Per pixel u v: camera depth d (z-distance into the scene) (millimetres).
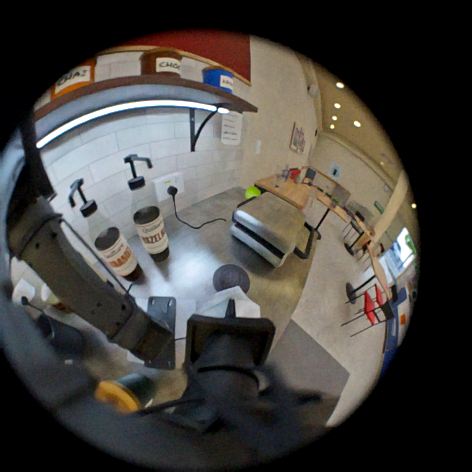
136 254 418
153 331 145
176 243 448
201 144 402
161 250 358
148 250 349
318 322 913
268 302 313
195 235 473
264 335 115
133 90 67
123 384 114
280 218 361
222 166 565
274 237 319
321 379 433
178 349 235
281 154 968
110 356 206
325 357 605
